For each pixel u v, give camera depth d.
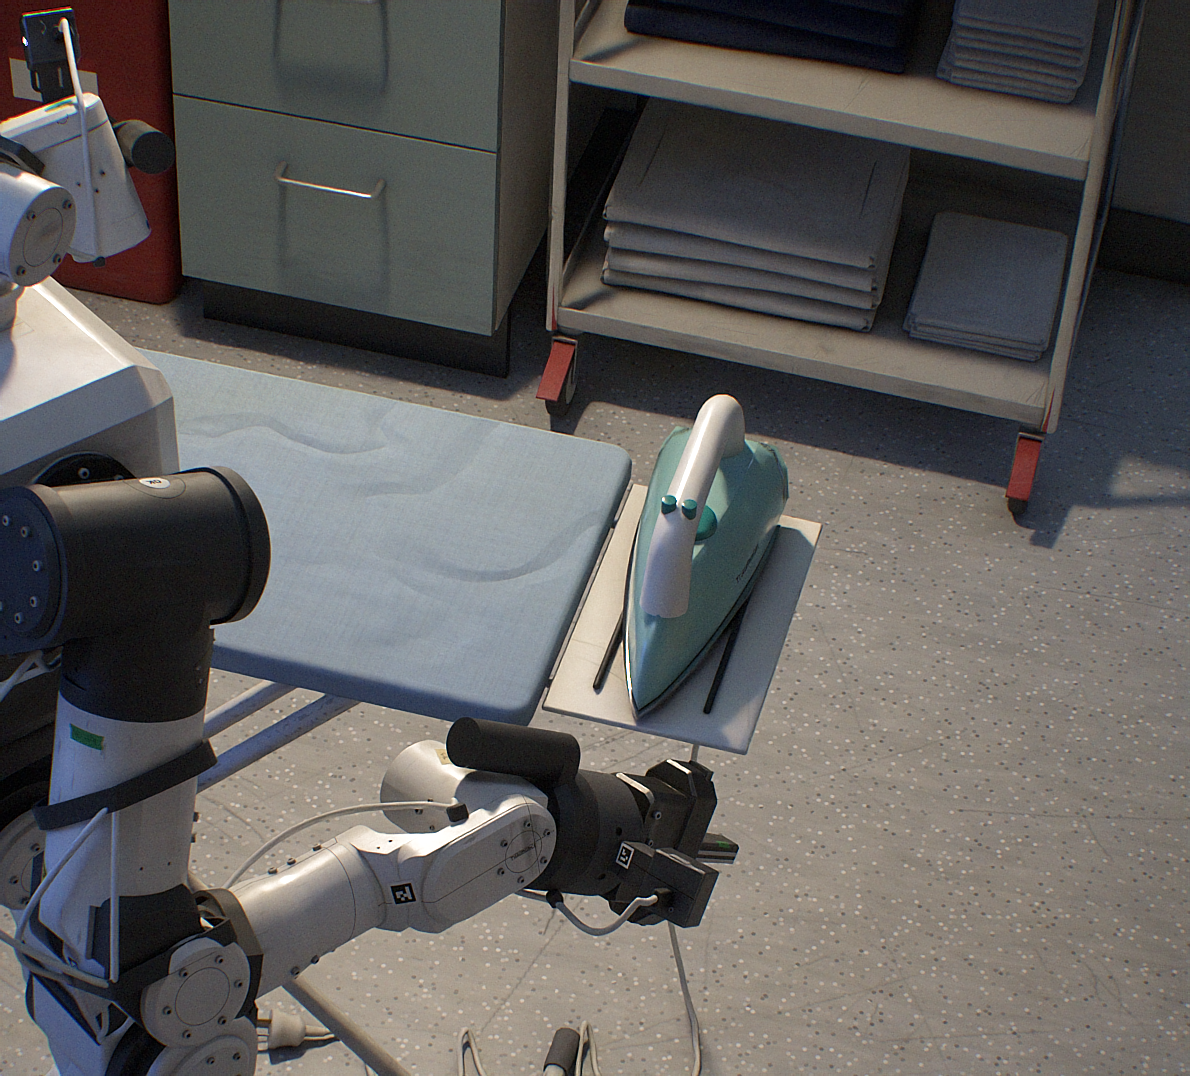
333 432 2.652
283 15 3.663
